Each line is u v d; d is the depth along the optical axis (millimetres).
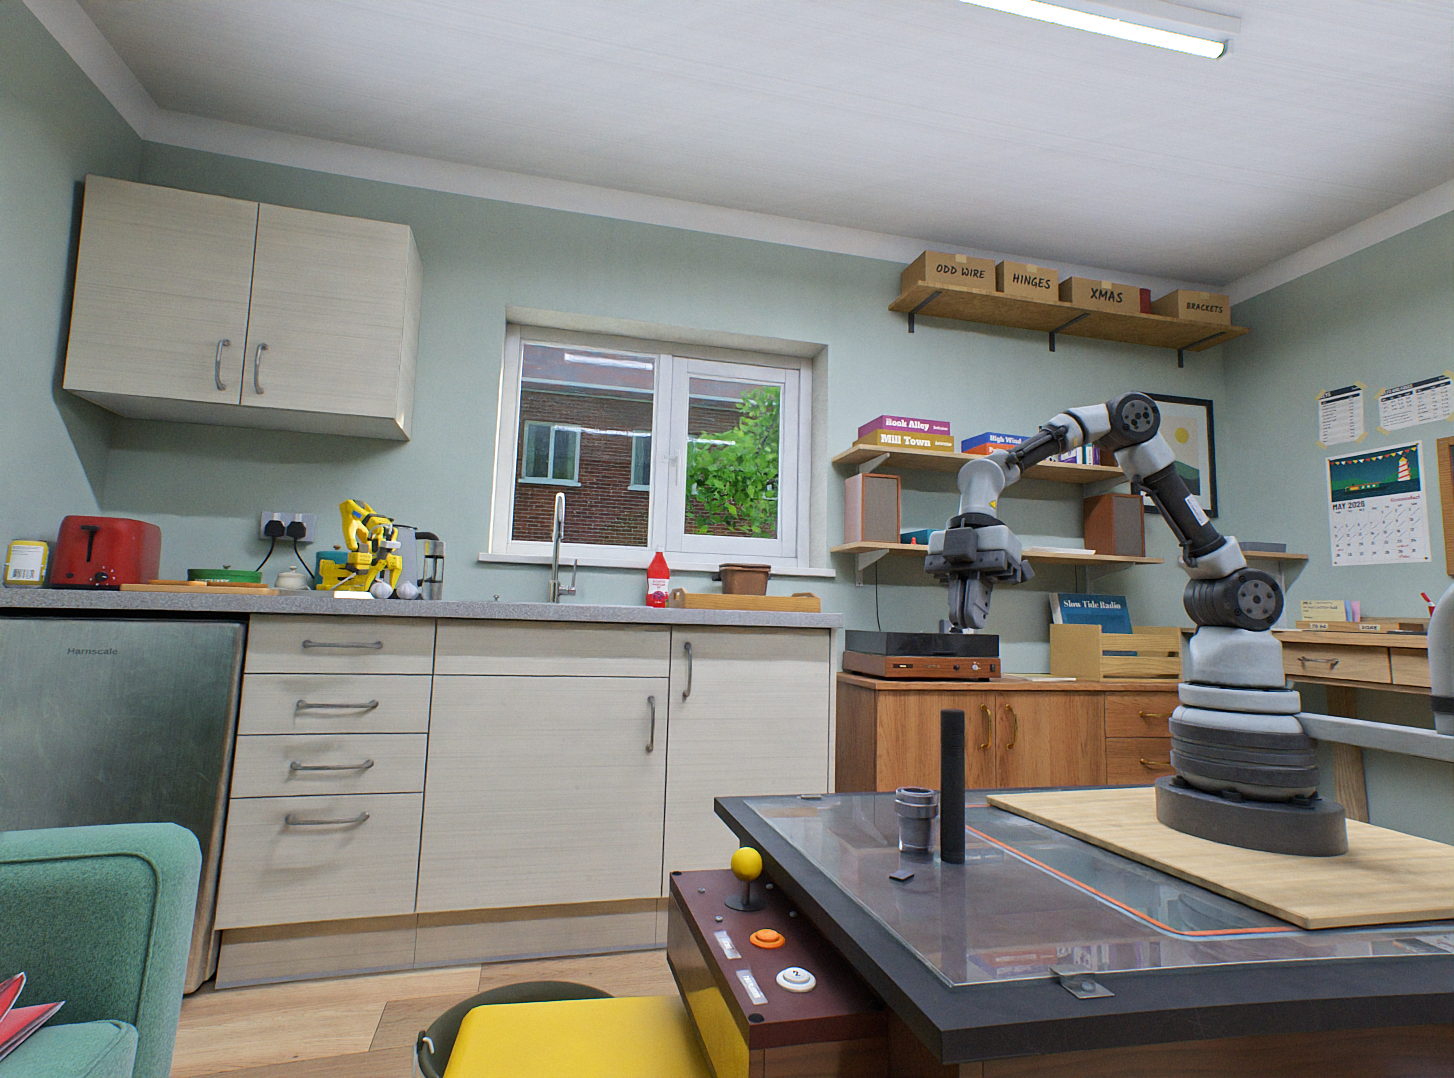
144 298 2050
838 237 2901
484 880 1843
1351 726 807
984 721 2406
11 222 1838
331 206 2480
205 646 1717
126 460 2263
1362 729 797
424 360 2500
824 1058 577
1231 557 899
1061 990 524
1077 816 930
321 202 2474
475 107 2244
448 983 1775
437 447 2481
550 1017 810
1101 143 2327
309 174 2475
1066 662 2773
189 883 976
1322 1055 566
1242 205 2654
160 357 2044
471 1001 1255
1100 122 2232
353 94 2211
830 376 2855
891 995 530
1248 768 844
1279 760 837
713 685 2032
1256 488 3139
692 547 2842
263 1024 1603
